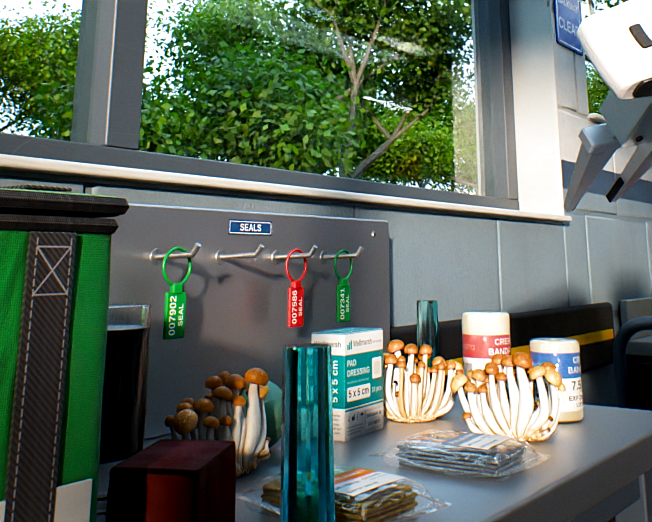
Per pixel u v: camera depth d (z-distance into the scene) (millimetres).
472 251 1452
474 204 1692
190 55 14414
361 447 751
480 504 573
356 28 14626
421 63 15196
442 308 1342
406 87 16305
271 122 9289
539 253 1677
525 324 1520
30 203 383
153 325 813
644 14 597
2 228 372
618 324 1984
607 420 873
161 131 8453
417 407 870
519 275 1588
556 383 780
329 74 10094
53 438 375
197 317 860
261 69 9887
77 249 404
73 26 34407
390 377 873
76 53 33155
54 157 915
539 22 1932
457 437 685
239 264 921
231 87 9080
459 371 897
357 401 800
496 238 1537
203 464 470
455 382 805
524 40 1944
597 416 896
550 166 1845
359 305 1089
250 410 664
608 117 675
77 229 403
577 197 743
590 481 677
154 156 1030
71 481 382
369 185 1399
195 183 920
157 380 807
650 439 808
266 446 675
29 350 372
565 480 642
